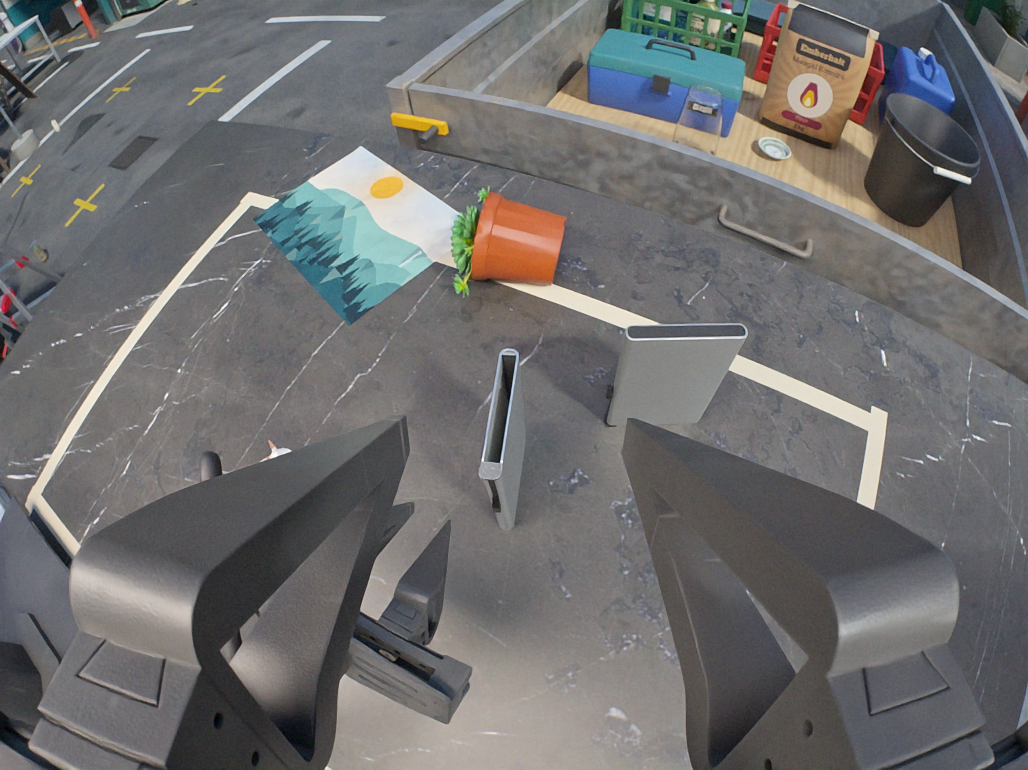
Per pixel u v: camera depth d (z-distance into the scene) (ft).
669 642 1.407
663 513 0.318
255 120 7.771
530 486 1.665
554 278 2.047
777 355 1.834
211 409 1.863
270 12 10.799
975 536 1.421
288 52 9.109
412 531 1.615
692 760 0.238
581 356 1.876
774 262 2.044
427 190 2.341
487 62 3.267
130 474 1.747
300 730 0.226
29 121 10.774
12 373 2.058
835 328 1.877
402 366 1.899
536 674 1.391
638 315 1.945
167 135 8.047
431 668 0.769
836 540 0.174
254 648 0.244
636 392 1.525
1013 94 8.628
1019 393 1.669
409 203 2.303
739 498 0.224
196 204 2.485
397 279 2.090
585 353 1.881
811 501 0.213
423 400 1.829
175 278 2.222
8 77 10.787
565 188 2.294
